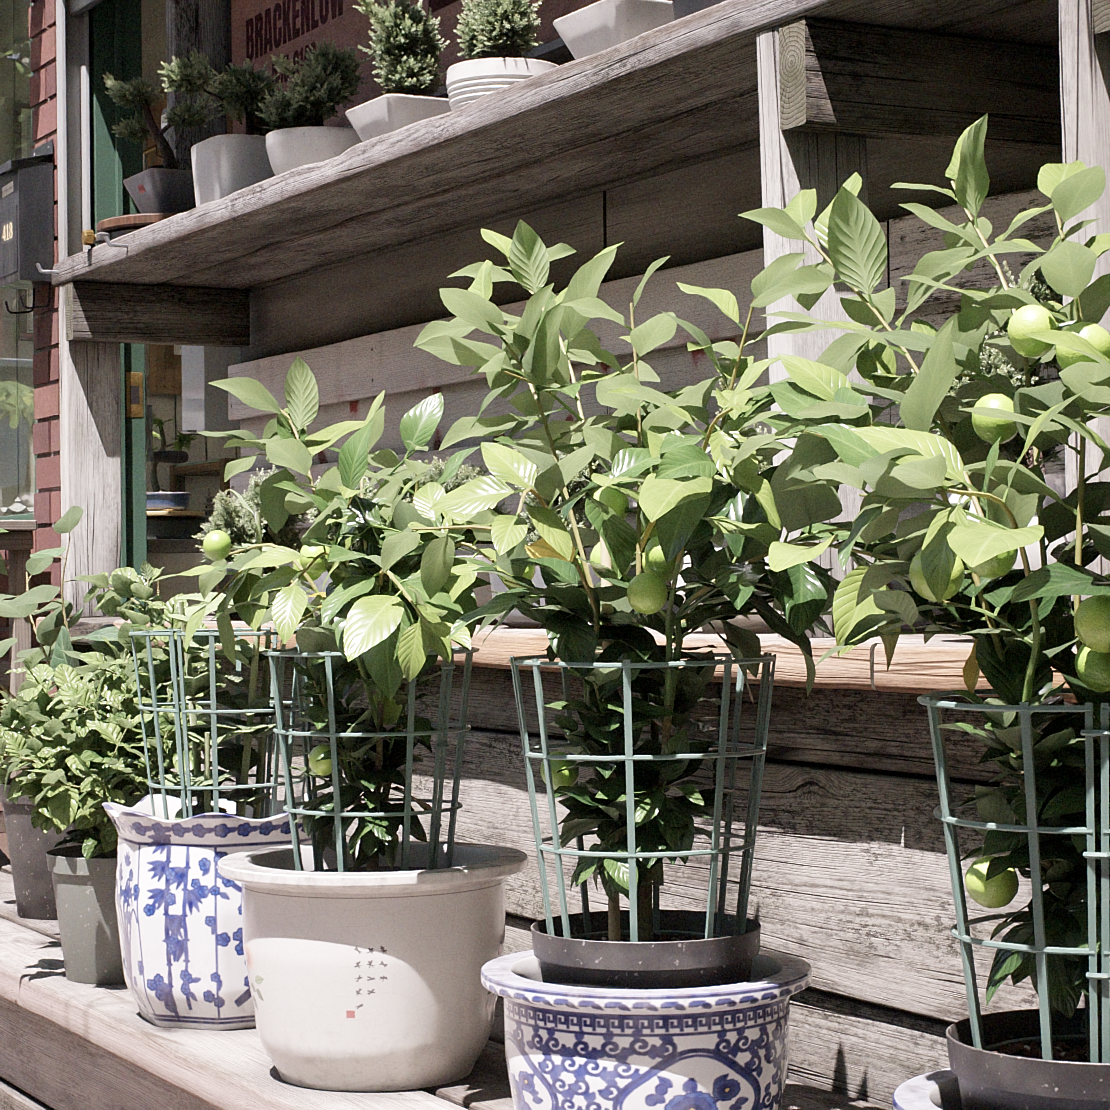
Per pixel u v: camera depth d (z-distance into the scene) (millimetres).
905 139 2079
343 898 1983
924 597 1323
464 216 3092
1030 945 1265
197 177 3356
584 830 1730
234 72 3337
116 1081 2505
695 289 1690
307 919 1992
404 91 2912
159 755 2324
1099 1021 1297
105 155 5121
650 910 1684
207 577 2215
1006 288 1433
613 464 1613
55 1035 2685
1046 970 1244
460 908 2012
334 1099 1983
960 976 1855
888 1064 1946
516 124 2470
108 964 2559
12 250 5117
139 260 3480
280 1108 1987
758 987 1602
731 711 2143
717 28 2111
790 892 2054
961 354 1410
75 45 5122
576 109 2393
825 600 1533
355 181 2812
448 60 3174
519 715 1674
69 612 3210
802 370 1387
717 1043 1603
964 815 1850
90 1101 2579
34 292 5228
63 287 3739
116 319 3732
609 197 2894
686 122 2468
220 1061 2147
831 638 2005
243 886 2060
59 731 2558
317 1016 1997
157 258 3461
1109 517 1355
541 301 1800
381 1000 1987
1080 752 1286
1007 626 1299
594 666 1608
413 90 2895
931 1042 1897
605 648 1683
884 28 2040
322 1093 2007
